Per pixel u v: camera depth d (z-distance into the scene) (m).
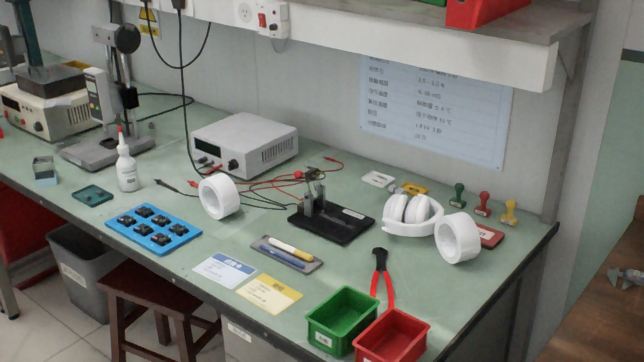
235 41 2.061
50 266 2.475
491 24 1.199
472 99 1.577
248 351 1.346
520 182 1.585
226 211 1.532
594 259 1.536
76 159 1.818
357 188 1.705
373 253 1.418
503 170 1.603
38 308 2.476
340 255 1.426
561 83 1.422
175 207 1.624
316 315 1.173
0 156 1.906
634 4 1.267
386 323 1.165
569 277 1.599
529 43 1.164
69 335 2.336
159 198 1.667
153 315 2.432
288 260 1.389
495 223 1.540
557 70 1.416
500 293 1.321
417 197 1.499
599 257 1.526
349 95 1.837
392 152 1.815
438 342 1.172
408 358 1.094
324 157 1.868
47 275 2.654
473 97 1.573
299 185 1.723
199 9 1.716
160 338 2.266
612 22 1.304
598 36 1.333
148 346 2.280
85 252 2.515
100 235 1.530
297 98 1.978
